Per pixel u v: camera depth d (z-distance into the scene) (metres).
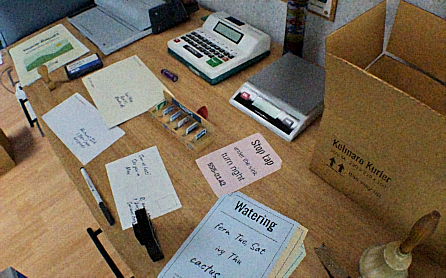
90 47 0.873
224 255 0.448
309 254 0.443
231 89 0.703
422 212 0.386
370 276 0.395
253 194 0.520
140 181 0.546
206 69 0.694
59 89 0.745
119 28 0.893
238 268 0.433
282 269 0.429
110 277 1.243
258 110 0.628
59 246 1.339
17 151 1.761
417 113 0.296
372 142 0.400
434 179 0.344
